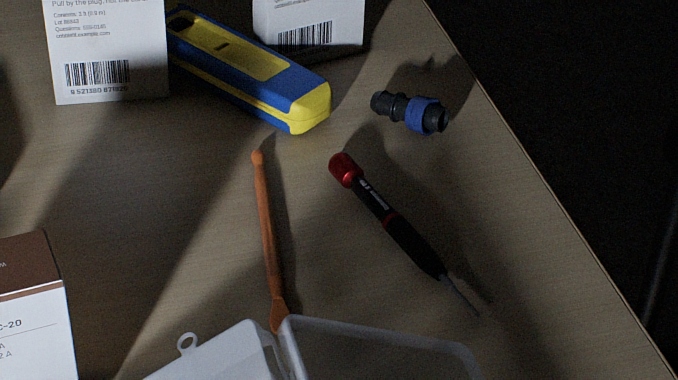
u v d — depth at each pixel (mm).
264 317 628
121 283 643
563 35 2265
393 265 661
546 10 2331
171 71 794
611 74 2172
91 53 742
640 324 633
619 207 1892
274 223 676
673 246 1254
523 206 702
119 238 670
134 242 668
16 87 775
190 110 762
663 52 2233
